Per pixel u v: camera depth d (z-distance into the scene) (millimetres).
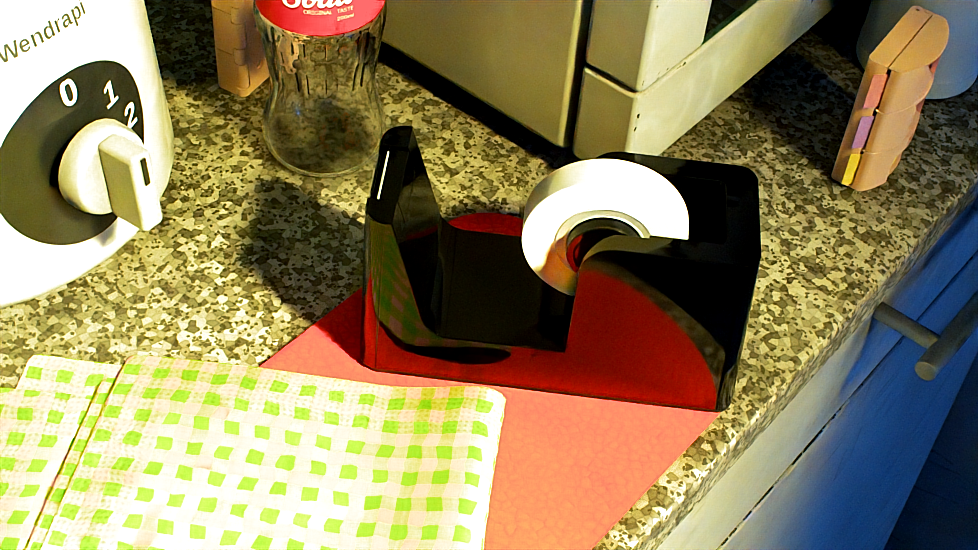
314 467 499
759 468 706
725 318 499
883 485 1107
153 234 580
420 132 632
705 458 522
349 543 479
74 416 513
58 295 554
